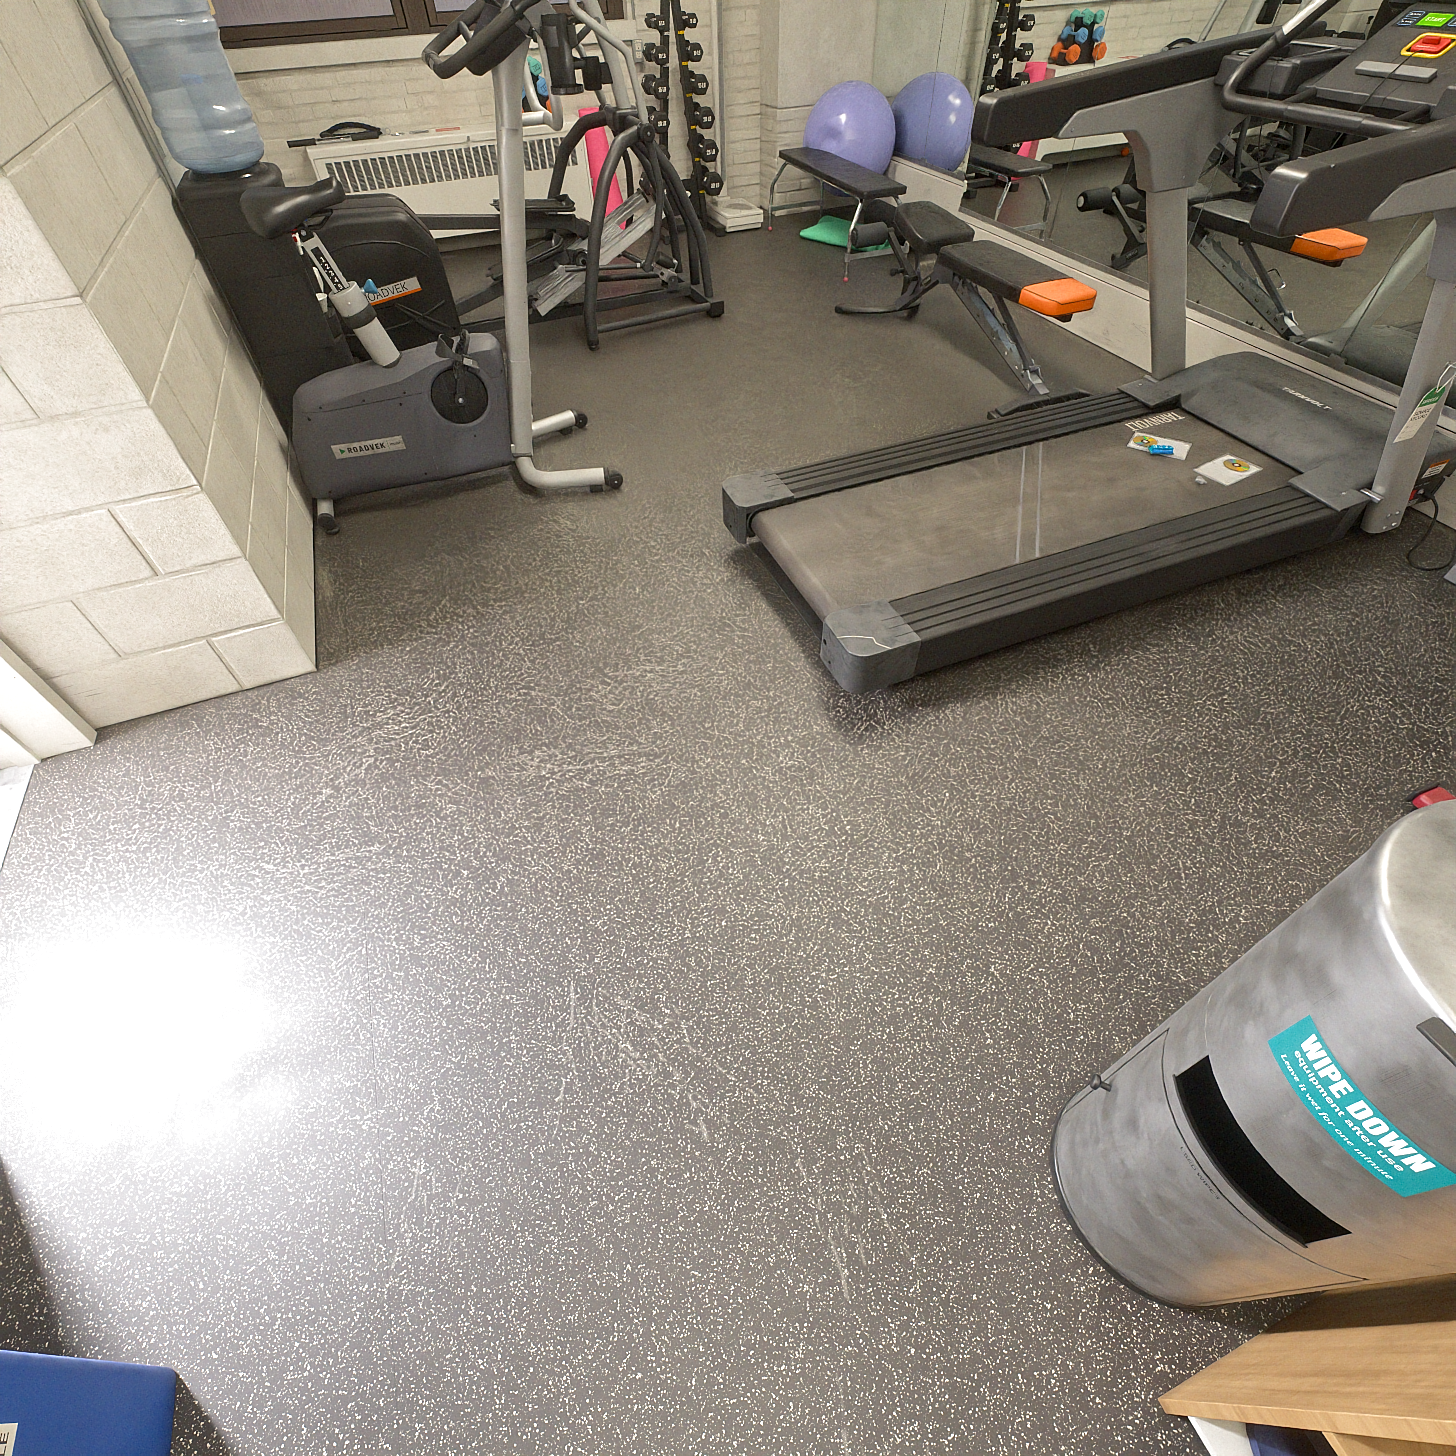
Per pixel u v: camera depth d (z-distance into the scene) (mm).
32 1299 1186
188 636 1959
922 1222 1220
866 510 2306
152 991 1529
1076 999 1461
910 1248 1197
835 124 4615
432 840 1761
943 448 2519
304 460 2545
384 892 1670
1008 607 1940
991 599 1971
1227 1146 1209
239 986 1530
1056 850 1692
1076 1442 1041
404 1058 1423
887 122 4657
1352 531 2487
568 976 1524
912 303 3897
